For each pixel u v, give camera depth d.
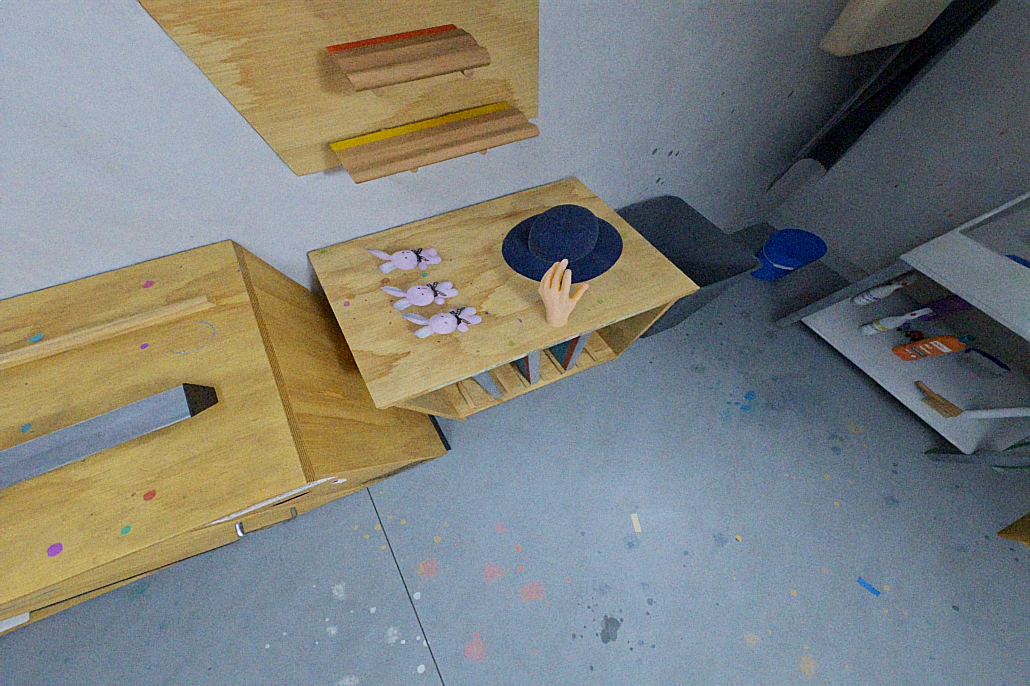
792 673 1.053
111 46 0.424
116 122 0.491
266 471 0.498
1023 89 1.033
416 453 0.980
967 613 1.117
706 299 1.257
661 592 1.154
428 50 0.451
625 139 0.927
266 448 0.514
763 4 0.716
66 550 0.454
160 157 0.551
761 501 1.282
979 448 1.222
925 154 1.286
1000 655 1.067
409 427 1.062
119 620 1.137
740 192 1.517
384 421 0.903
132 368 0.581
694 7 0.665
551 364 1.438
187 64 0.465
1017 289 0.876
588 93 0.750
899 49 0.892
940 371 1.364
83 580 0.571
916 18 0.774
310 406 0.620
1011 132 1.094
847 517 1.253
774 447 1.375
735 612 1.126
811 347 1.586
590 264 0.794
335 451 0.607
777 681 1.045
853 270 1.719
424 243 0.851
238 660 1.085
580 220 0.737
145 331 0.616
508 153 0.817
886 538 1.220
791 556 1.198
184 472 0.499
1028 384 1.334
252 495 0.483
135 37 0.425
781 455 1.360
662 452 1.371
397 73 0.429
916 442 1.377
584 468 1.346
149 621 1.135
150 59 0.447
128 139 0.514
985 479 1.308
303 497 0.729
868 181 1.478
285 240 0.798
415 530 1.251
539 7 0.564
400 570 1.193
